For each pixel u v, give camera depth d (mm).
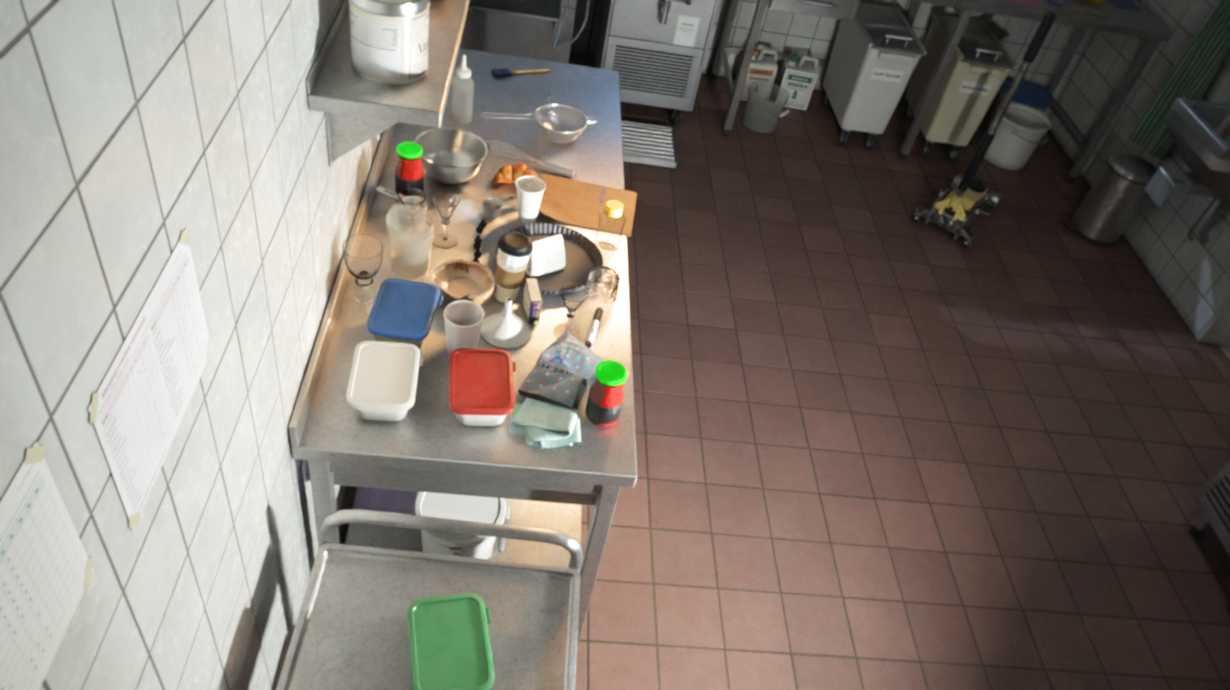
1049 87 5231
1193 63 4117
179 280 1088
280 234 1540
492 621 1643
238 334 1358
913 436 3341
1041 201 4767
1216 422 3689
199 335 1179
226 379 1321
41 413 793
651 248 3909
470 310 1999
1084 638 2821
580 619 2293
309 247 1770
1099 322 4060
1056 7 4355
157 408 1059
